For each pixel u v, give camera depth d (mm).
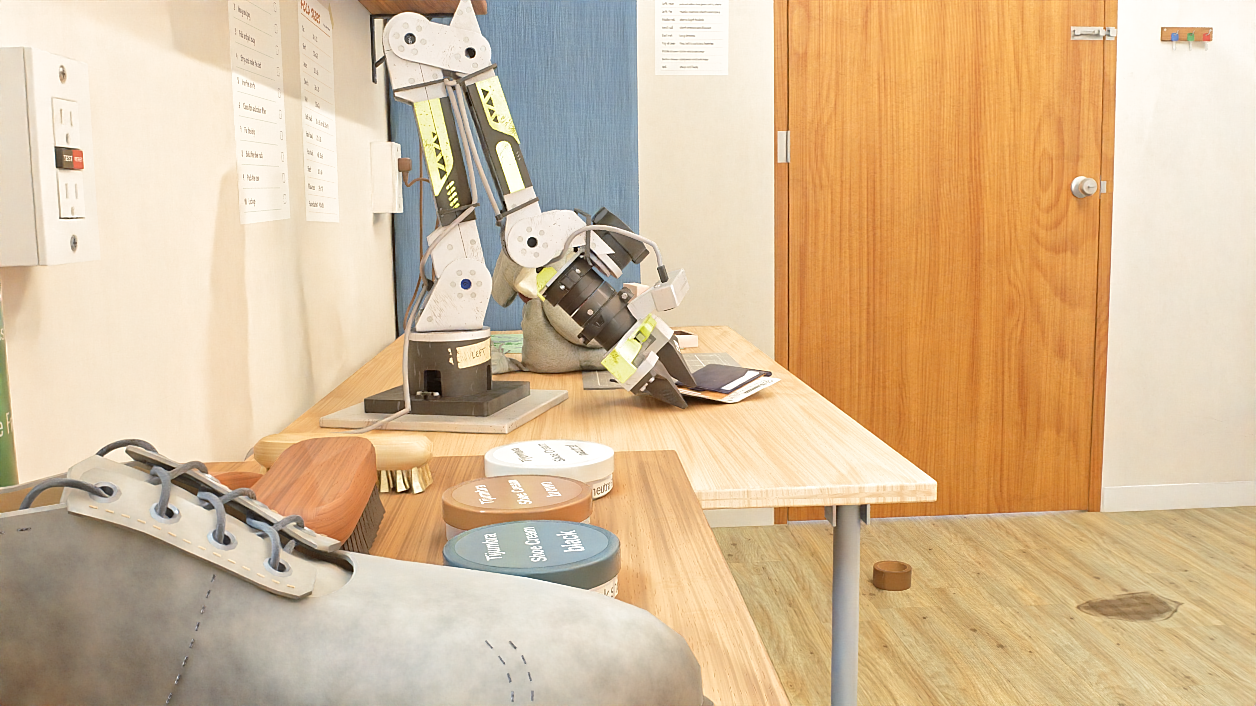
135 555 302
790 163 3258
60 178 625
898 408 3374
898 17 3218
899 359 3354
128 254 831
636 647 324
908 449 3393
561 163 2100
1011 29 3240
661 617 457
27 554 299
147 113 874
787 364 3338
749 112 3232
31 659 303
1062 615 2600
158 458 338
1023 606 2666
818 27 3209
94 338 766
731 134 3237
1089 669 2294
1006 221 3316
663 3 3176
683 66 3203
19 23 662
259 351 1186
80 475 315
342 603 312
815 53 3219
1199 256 3363
